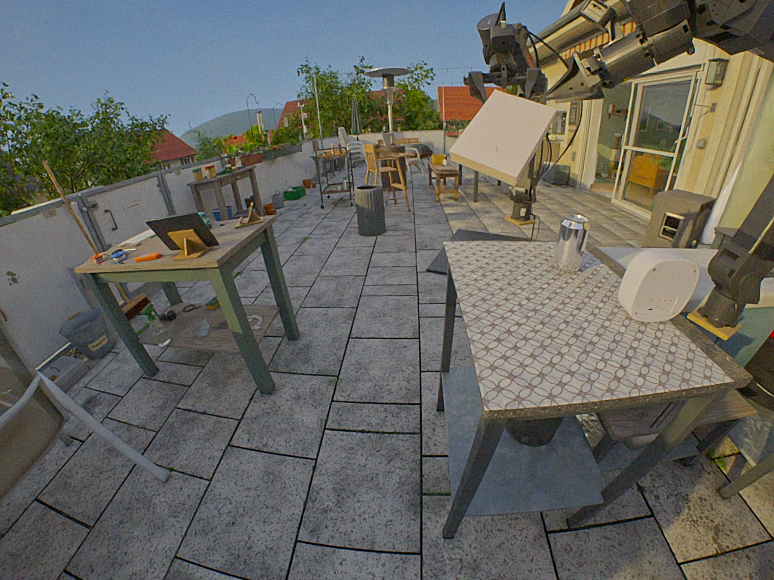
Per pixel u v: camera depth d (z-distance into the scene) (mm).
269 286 2173
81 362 1308
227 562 630
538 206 3767
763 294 454
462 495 493
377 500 821
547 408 315
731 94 1727
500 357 392
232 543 681
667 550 532
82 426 1005
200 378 1329
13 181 4947
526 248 719
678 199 1673
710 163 2086
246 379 1330
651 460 419
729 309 340
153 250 1039
